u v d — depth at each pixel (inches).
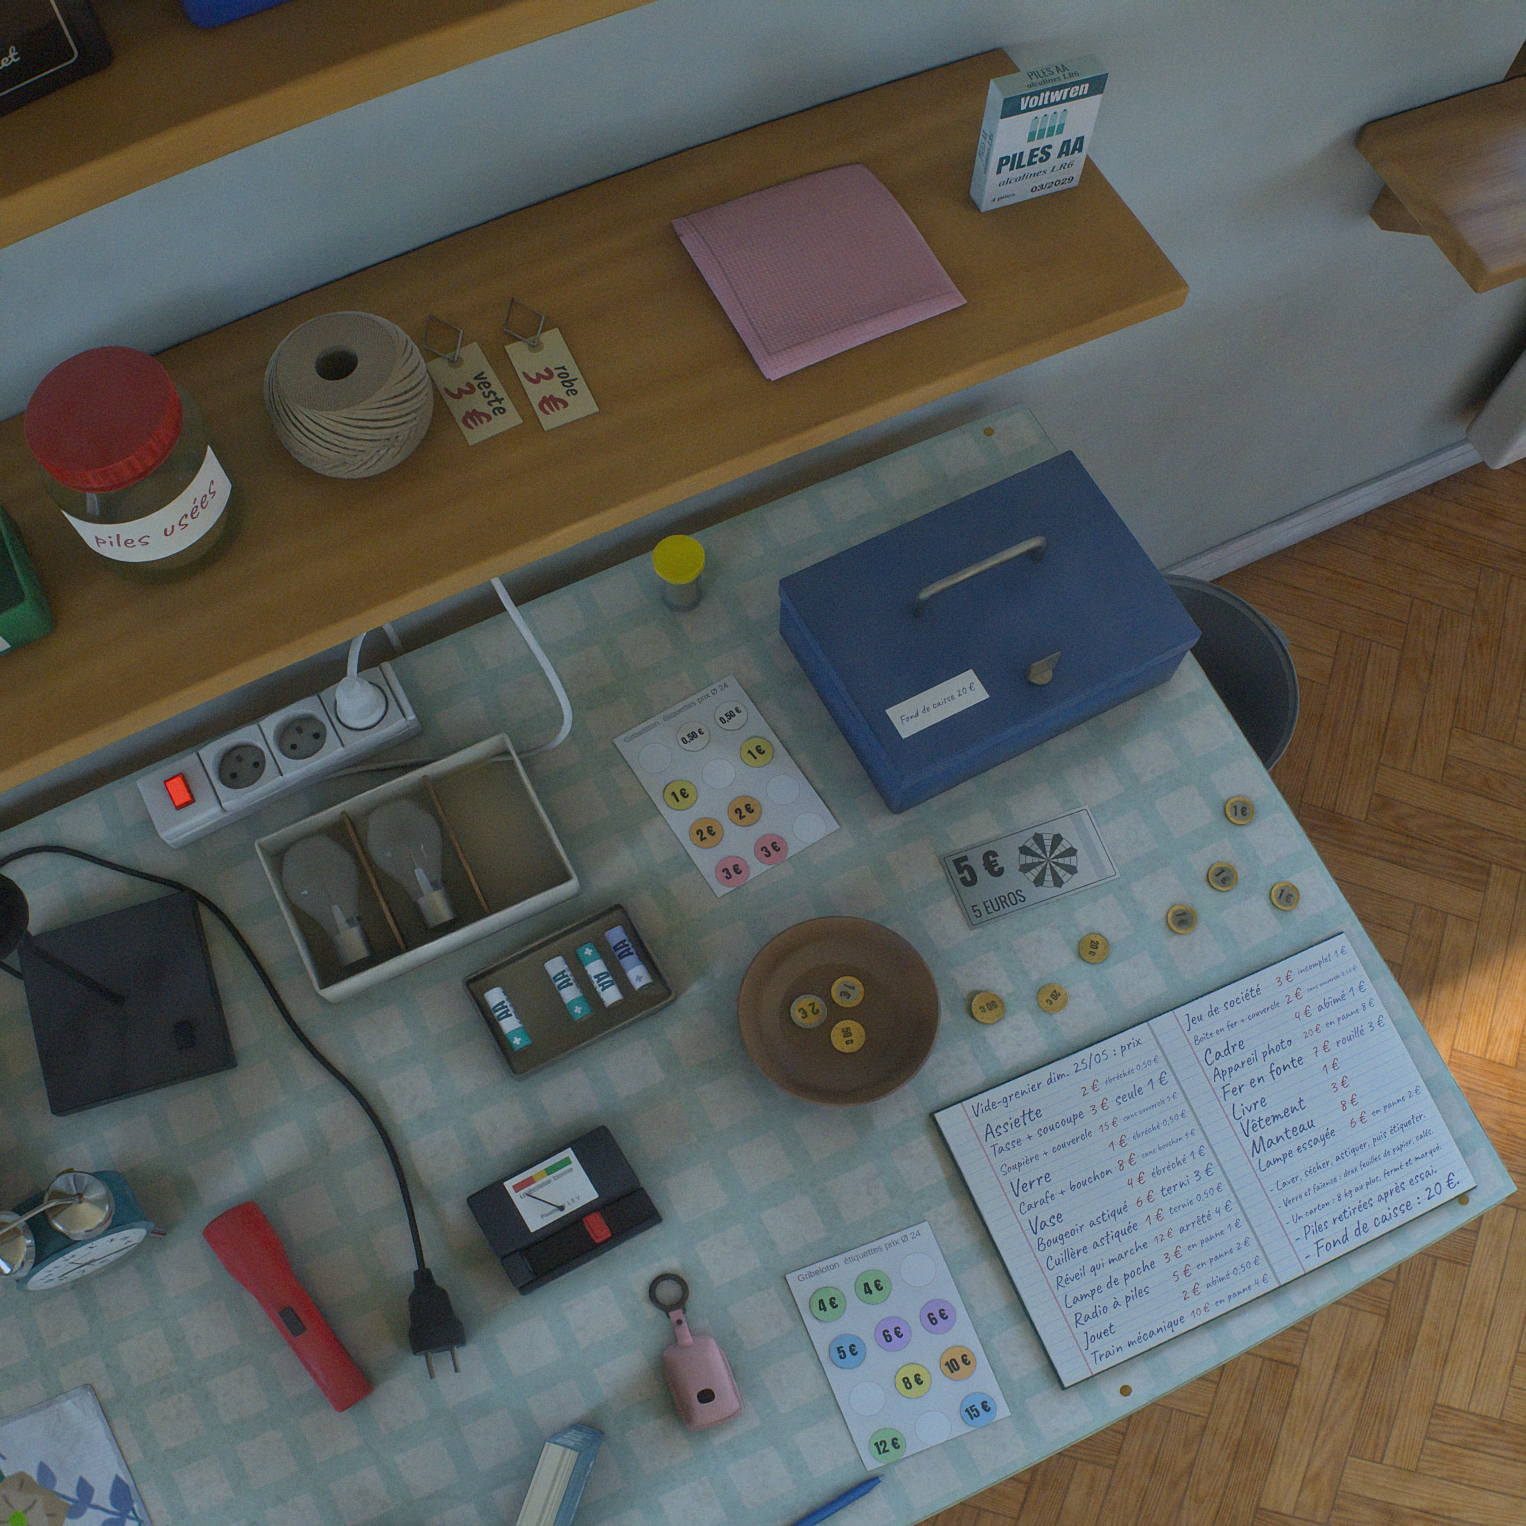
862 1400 41.89
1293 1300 42.95
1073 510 47.25
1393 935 76.83
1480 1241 71.77
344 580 31.37
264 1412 41.38
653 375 33.09
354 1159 43.84
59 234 28.81
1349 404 69.45
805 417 32.80
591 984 45.58
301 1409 41.45
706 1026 45.36
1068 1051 45.29
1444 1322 70.47
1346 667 81.66
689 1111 44.53
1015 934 46.43
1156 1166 43.94
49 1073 43.69
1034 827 47.51
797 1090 43.61
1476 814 79.05
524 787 47.53
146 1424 41.13
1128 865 47.19
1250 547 81.00
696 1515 40.79
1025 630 45.89
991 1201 43.56
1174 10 37.99
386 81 19.10
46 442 27.39
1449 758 80.06
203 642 30.87
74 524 29.05
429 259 34.05
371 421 30.22
